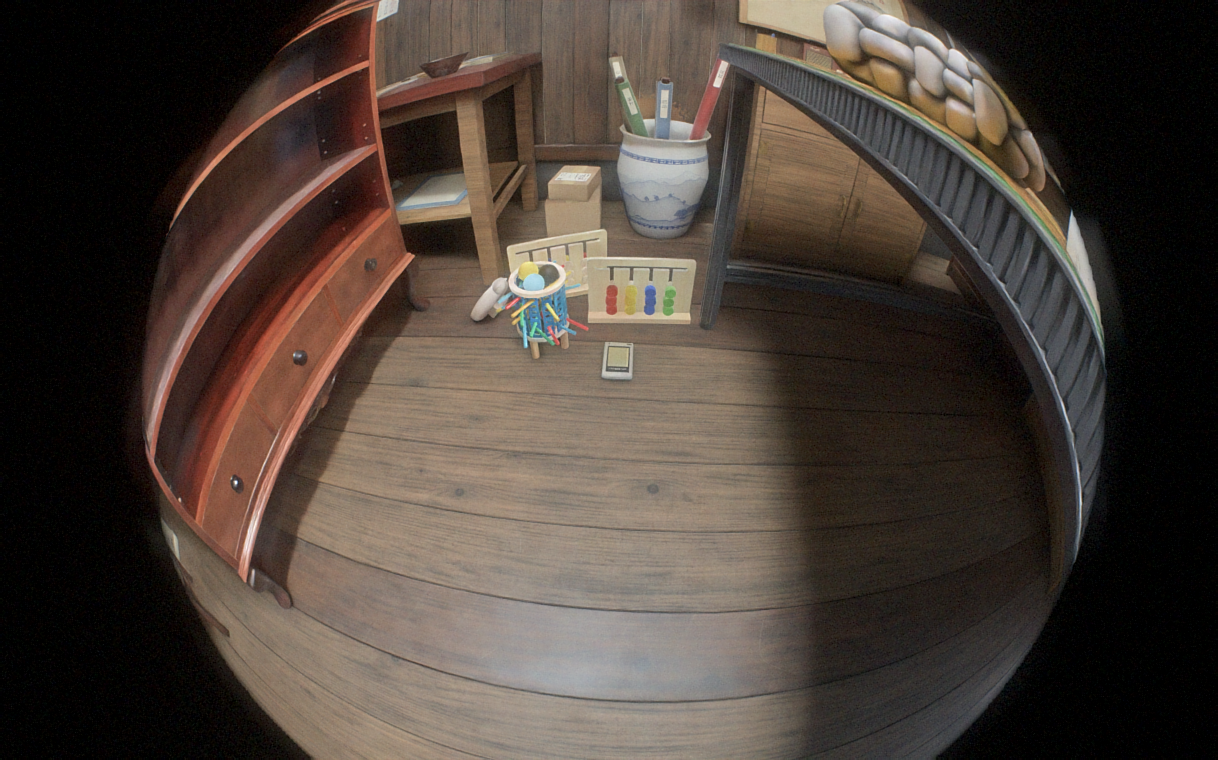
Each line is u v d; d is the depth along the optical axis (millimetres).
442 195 1352
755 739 554
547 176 1733
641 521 885
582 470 961
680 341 1232
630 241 1580
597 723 596
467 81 810
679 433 1030
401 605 720
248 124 407
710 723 591
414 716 549
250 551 532
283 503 827
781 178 1241
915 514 865
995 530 786
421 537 831
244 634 502
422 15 970
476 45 1185
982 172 98
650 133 1467
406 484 913
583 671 671
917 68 226
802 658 669
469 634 701
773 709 599
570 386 1117
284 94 497
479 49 1204
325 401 862
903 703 528
